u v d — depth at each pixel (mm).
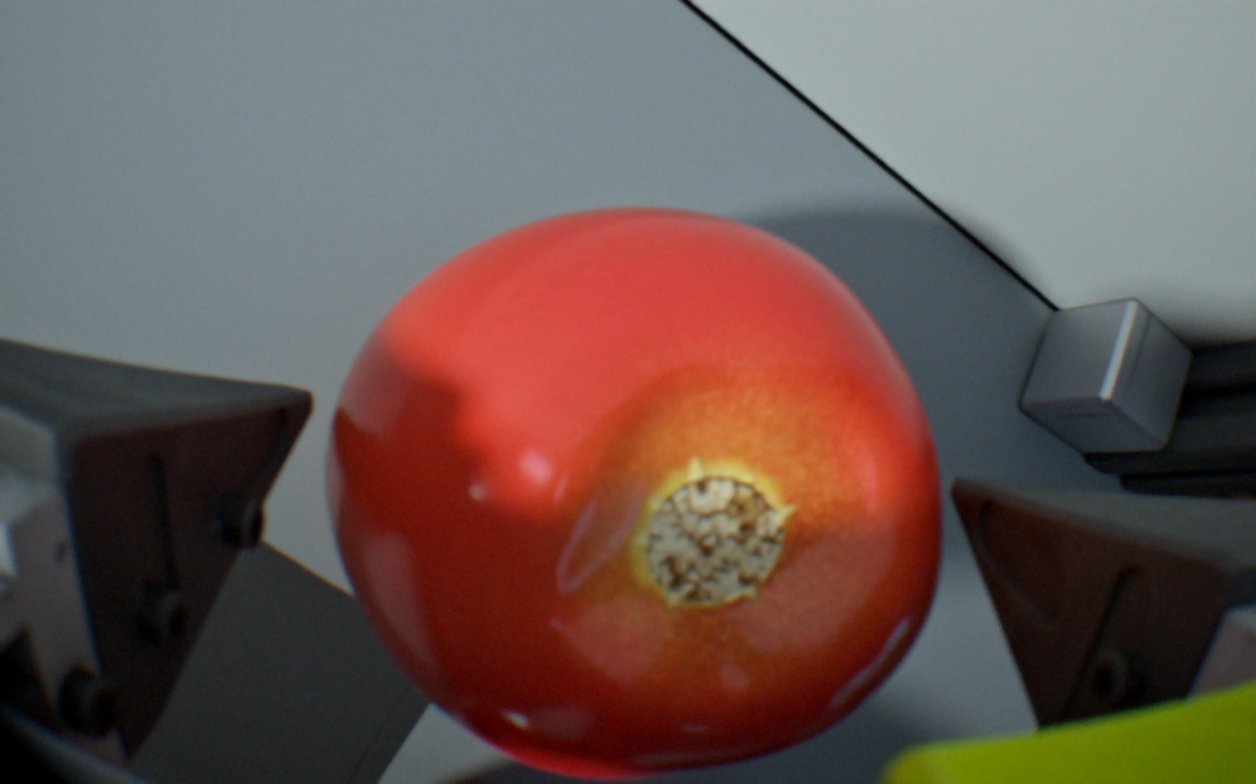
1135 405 171
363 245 137
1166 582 57
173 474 58
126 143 121
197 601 60
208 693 95
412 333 88
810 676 80
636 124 167
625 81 169
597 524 78
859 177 188
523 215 152
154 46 128
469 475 75
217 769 89
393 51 149
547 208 154
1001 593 84
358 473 80
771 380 91
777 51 180
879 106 178
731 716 76
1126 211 164
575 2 169
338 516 82
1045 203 175
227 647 101
